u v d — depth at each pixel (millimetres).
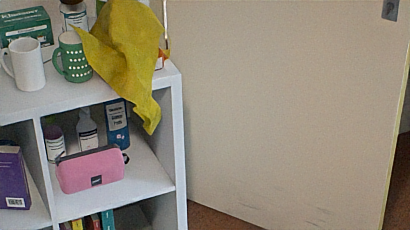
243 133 2578
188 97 2605
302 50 2285
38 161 2109
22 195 2196
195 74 2534
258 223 2786
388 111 2261
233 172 2702
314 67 2298
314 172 2526
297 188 2601
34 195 2280
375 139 2339
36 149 2079
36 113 1975
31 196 2277
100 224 2508
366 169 2419
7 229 2170
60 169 2222
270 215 2734
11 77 2063
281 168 2585
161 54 2077
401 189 2983
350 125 2354
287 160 2553
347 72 2253
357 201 2509
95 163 2254
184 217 2419
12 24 2107
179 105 2160
